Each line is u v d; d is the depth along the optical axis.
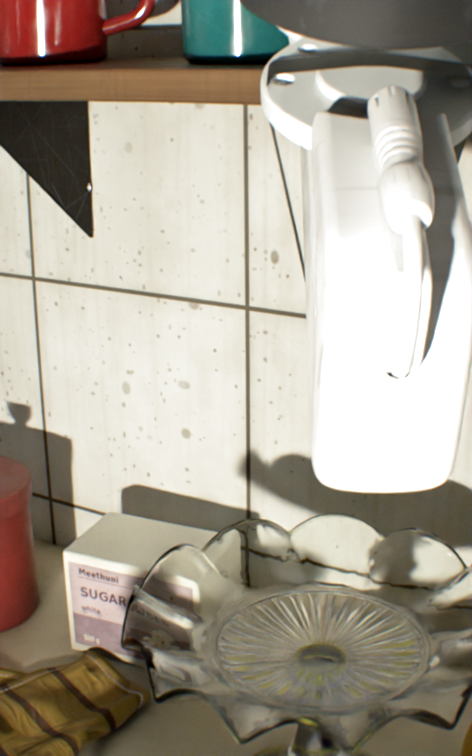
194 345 0.778
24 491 0.760
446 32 0.233
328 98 0.280
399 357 0.219
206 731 0.658
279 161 0.304
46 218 0.816
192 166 0.734
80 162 0.765
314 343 0.261
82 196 0.774
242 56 0.552
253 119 0.699
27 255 0.837
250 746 0.642
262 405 0.762
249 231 0.726
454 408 0.239
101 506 0.875
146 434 0.826
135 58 0.714
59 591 0.830
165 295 0.778
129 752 0.637
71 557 0.722
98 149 0.772
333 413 0.241
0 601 0.761
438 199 0.234
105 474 0.862
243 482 0.791
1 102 0.680
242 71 0.504
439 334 0.227
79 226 0.781
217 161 0.723
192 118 0.723
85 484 0.877
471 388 0.674
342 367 0.233
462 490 0.698
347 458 0.251
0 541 0.749
